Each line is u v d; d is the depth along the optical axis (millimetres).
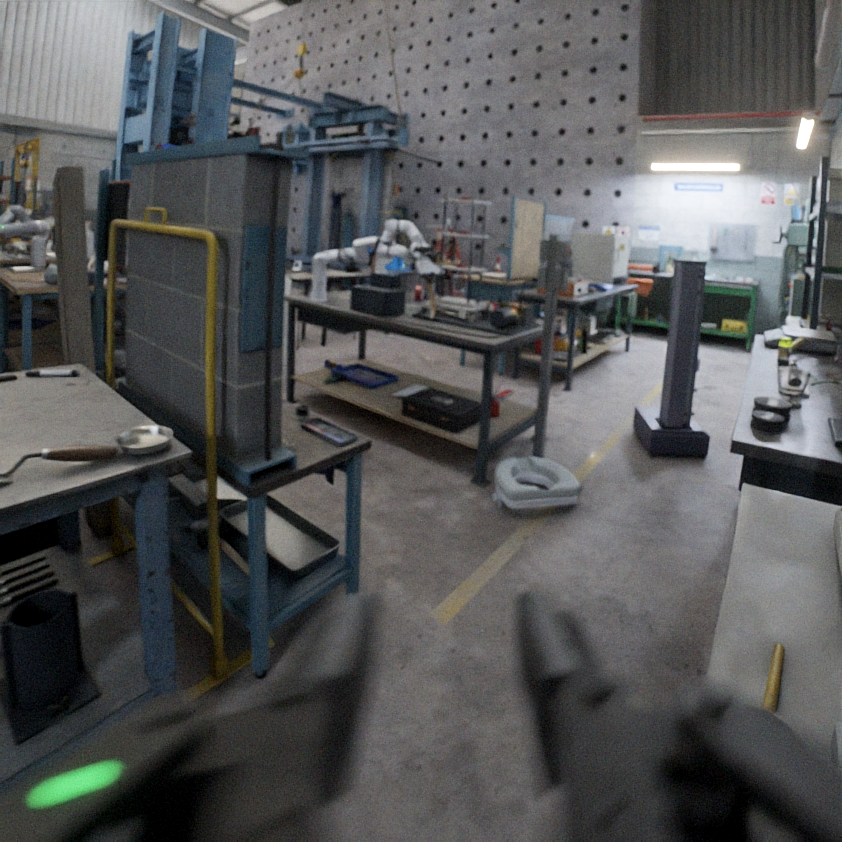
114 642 971
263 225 1193
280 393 1258
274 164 1172
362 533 1867
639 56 7150
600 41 7489
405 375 3472
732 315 6360
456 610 1482
